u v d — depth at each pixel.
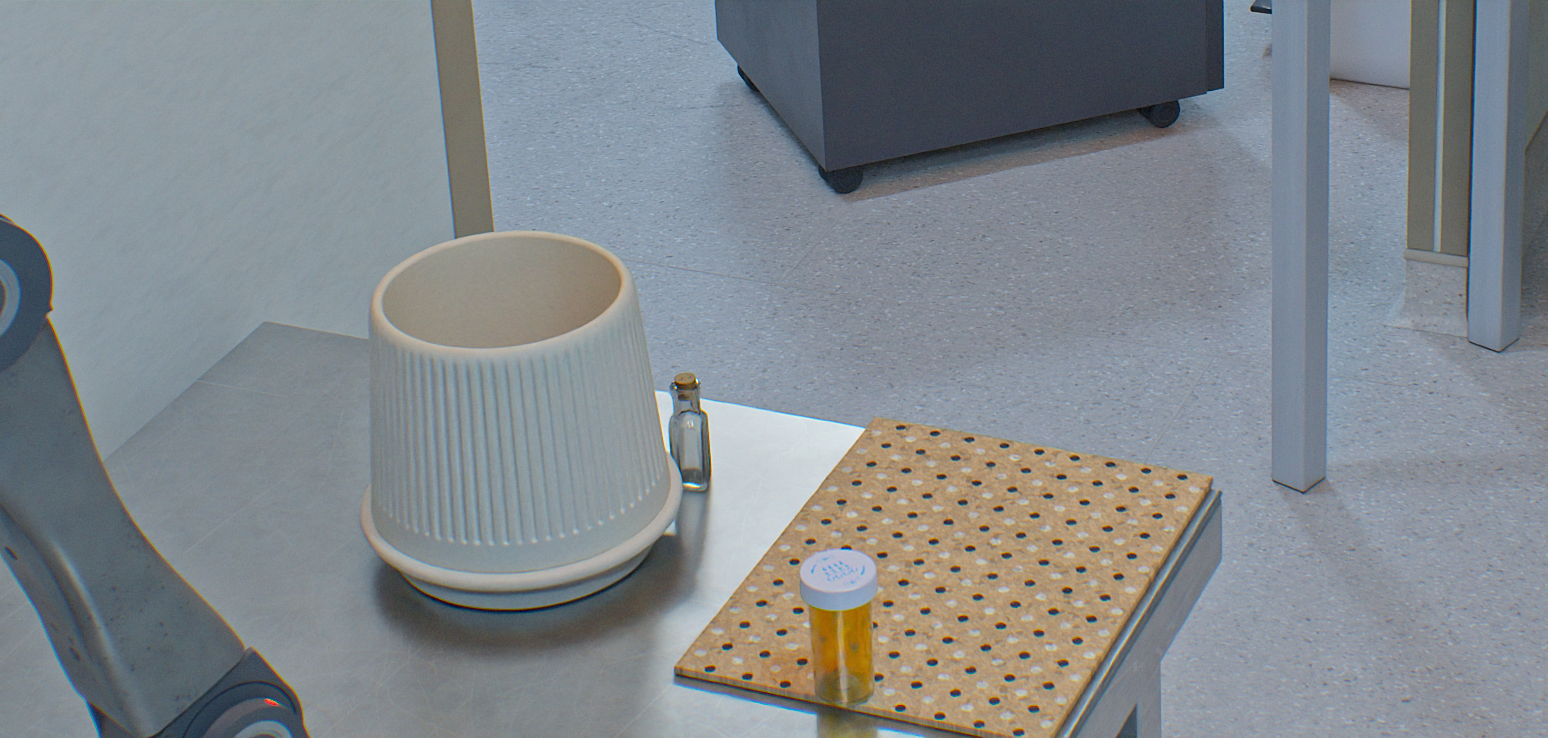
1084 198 4.136
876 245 4.049
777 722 1.772
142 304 2.077
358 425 2.048
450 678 1.816
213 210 2.135
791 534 1.918
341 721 1.786
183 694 1.461
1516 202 3.725
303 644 1.848
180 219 2.104
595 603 1.873
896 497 1.948
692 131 4.332
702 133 4.326
